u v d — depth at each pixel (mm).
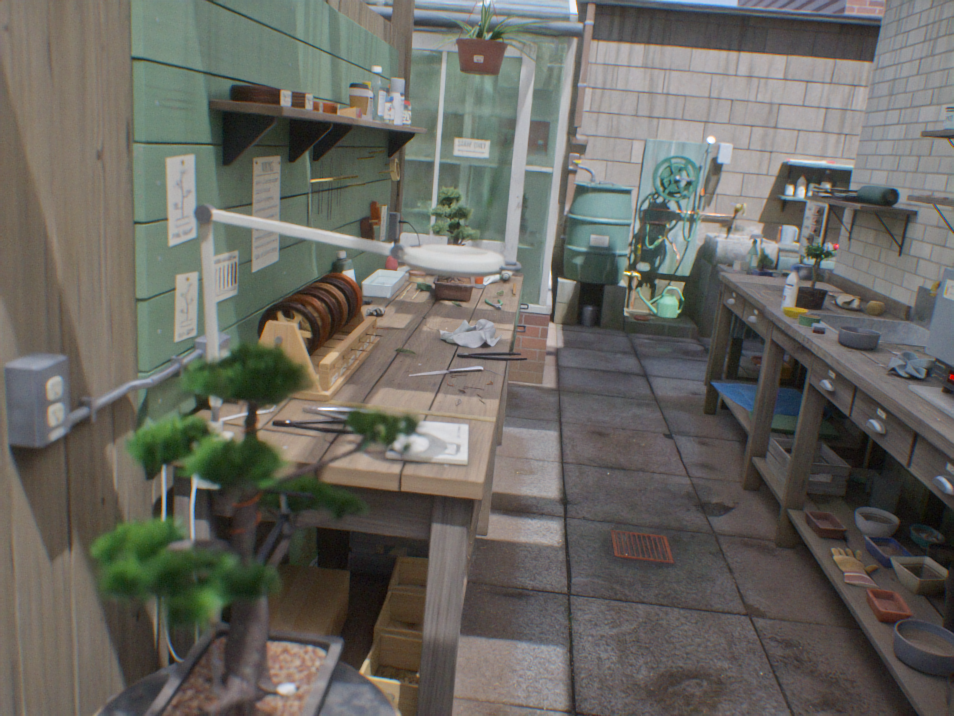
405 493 1561
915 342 3486
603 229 6852
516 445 4158
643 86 7120
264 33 1909
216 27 1639
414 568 2277
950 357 2230
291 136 2169
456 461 1563
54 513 1278
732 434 4632
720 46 6995
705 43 6998
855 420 2644
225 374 999
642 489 3748
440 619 1604
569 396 5069
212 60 1636
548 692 2289
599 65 7105
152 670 1708
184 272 1609
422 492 1513
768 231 7337
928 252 3646
